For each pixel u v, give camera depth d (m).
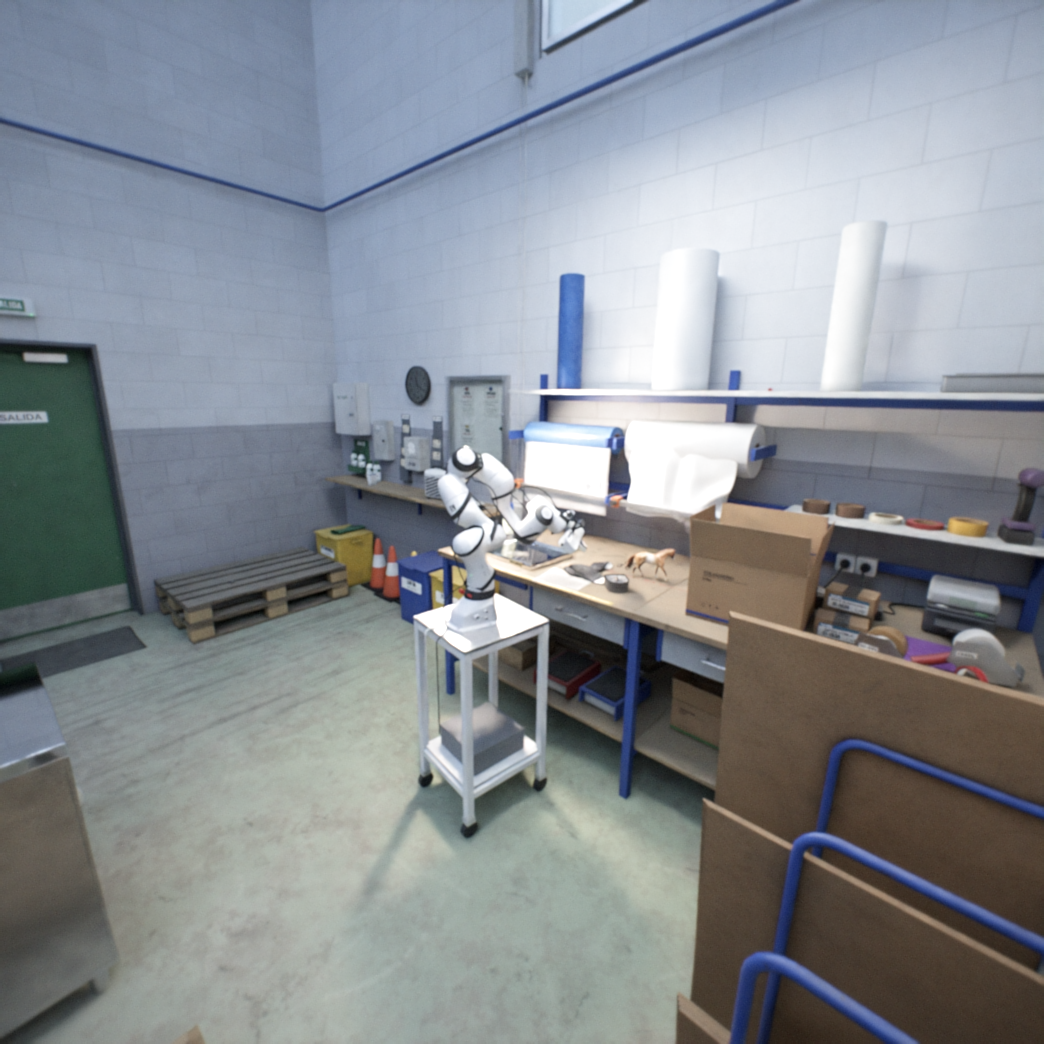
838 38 1.969
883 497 2.135
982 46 1.718
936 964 0.846
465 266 3.498
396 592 4.354
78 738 2.551
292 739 2.573
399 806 2.165
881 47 1.891
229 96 3.831
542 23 2.784
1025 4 1.637
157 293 3.705
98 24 3.231
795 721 1.273
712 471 2.272
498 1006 1.455
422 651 2.114
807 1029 1.056
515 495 3.487
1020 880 1.036
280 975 1.524
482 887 1.811
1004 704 0.982
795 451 2.329
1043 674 1.893
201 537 4.197
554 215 2.959
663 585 2.281
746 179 2.269
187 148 3.693
